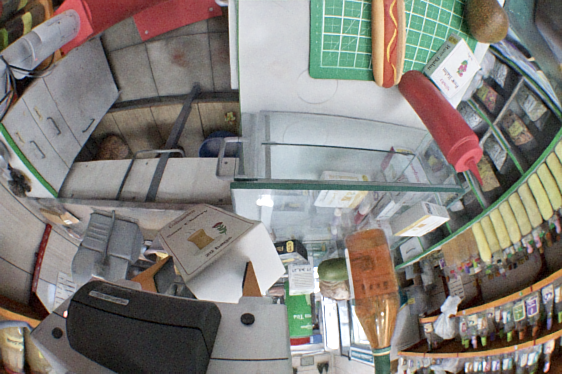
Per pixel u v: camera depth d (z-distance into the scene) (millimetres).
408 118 339
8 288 337
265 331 71
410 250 1522
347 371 2968
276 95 312
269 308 85
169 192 730
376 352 249
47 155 550
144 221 726
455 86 234
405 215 304
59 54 483
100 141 1188
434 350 1059
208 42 951
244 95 310
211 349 59
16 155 363
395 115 336
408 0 162
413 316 1677
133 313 51
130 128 1139
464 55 185
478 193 877
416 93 236
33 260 586
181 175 778
